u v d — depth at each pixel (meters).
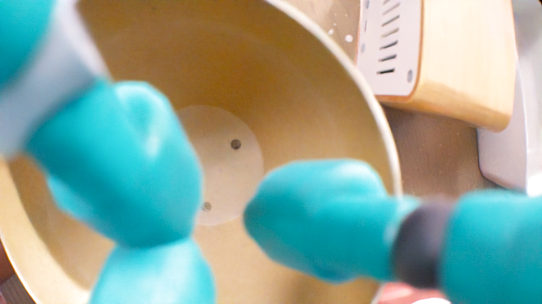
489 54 0.089
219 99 0.185
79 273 0.141
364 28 0.171
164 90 0.173
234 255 0.191
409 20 0.103
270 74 0.138
